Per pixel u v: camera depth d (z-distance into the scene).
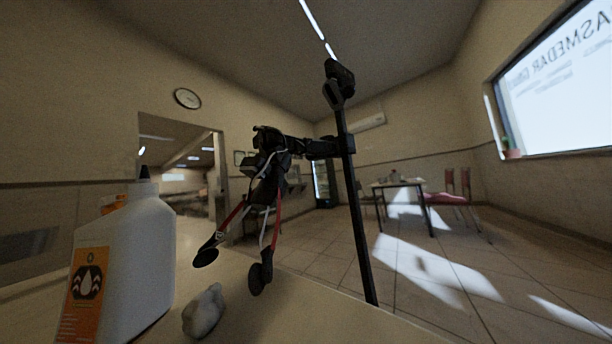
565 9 1.507
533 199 1.983
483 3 2.241
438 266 1.342
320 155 0.680
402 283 1.179
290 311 0.199
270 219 3.158
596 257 1.435
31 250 0.982
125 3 1.807
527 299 1.030
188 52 2.337
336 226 2.730
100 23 1.786
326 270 1.443
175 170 9.942
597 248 1.554
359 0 1.965
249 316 0.201
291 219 3.701
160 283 0.226
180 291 0.279
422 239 1.854
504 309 0.964
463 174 1.866
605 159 1.334
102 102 1.656
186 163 9.396
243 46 2.320
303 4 1.850
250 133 3.108
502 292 1.074
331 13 2.046
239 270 0.315
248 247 2.279
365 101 4.364
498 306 0.980
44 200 1.362
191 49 2.296
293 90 3.497
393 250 1.665
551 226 1.878
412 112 3.682
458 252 1.529
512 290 1.090
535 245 1.604
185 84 2.284
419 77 3.620
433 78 3.472
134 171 1.721
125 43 1.887
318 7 1.962
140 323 0.208
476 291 1.080
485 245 1.628
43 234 1.007
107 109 1.669
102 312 0.190
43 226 1.346
